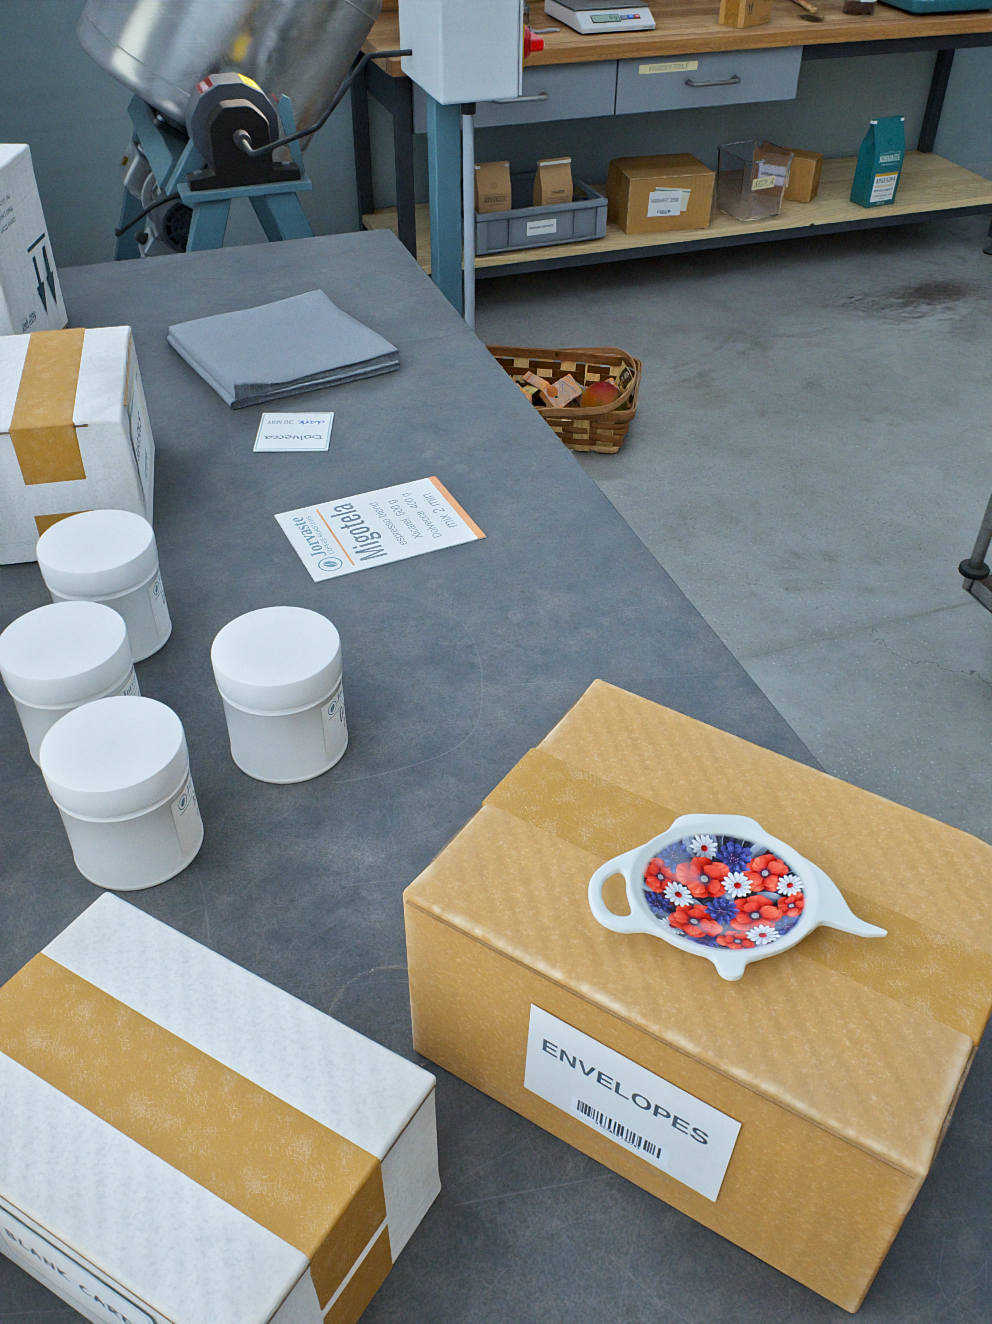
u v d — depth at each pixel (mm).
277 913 677
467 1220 543
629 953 502
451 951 530
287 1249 435
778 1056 465
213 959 533
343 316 1256
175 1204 447
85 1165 458
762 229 3543
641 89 3131
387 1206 491
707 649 865
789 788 578
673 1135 507
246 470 1052
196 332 1220
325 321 1245
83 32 1890
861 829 558
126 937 542
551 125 3654
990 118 4183
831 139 4018
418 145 3551
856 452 2885
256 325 1235
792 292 3635
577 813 563
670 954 502
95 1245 435
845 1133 442
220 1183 453
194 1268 429
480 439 1098
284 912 678
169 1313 417
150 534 822
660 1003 483
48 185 3264
